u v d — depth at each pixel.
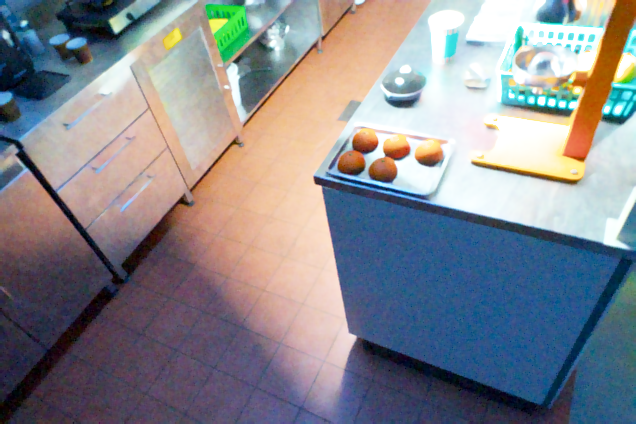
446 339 1.504
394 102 1.370
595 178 1.065
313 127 2.876
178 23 2.075
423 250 1.228
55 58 1.955
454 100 1.334
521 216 1.025
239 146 2.848
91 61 1.885
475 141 1.207
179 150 2.319
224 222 2.445
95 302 2.218
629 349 1.712
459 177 1.130
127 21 2.021
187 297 2.158
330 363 1.842
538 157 1.116
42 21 2.176
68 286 1.931
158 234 2.458
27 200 1.683
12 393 1.961
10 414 1.899
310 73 3.296
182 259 2.317
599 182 1.056
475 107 1.299
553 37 1.389
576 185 1.060
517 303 1.211
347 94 3.057
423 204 1.104
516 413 1.623
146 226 2.245
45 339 1.895
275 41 3.186
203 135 2.457
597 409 1.595
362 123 1.297
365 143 1.226
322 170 1.220
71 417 1.851
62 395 1.921
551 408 1.617
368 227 1.264
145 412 1.820
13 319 1.749
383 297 1.492
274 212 2.440
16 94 1.793
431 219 1.129
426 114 1.311
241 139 2.824
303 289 2.093
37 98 1.742
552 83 0.967
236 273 2.209
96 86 1.787
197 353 1.958
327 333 1.931
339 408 1.721
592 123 1.020
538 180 1.087
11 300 1.678
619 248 0.943
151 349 2.003
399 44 3.377
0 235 1.627
